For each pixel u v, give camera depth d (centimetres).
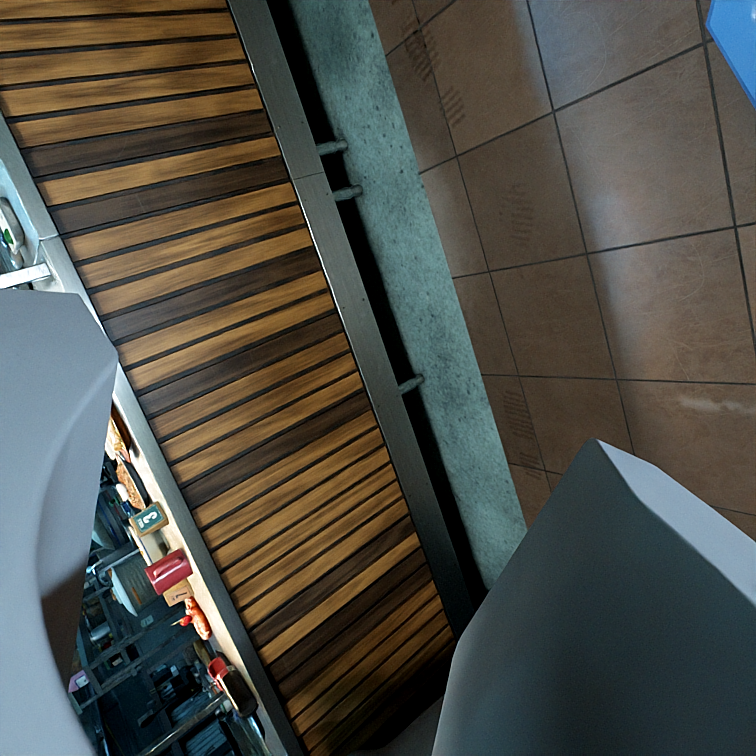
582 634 7.1
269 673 148.0
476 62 120.8
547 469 156.7
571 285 125.1
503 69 116.4
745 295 97.5
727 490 115.6
